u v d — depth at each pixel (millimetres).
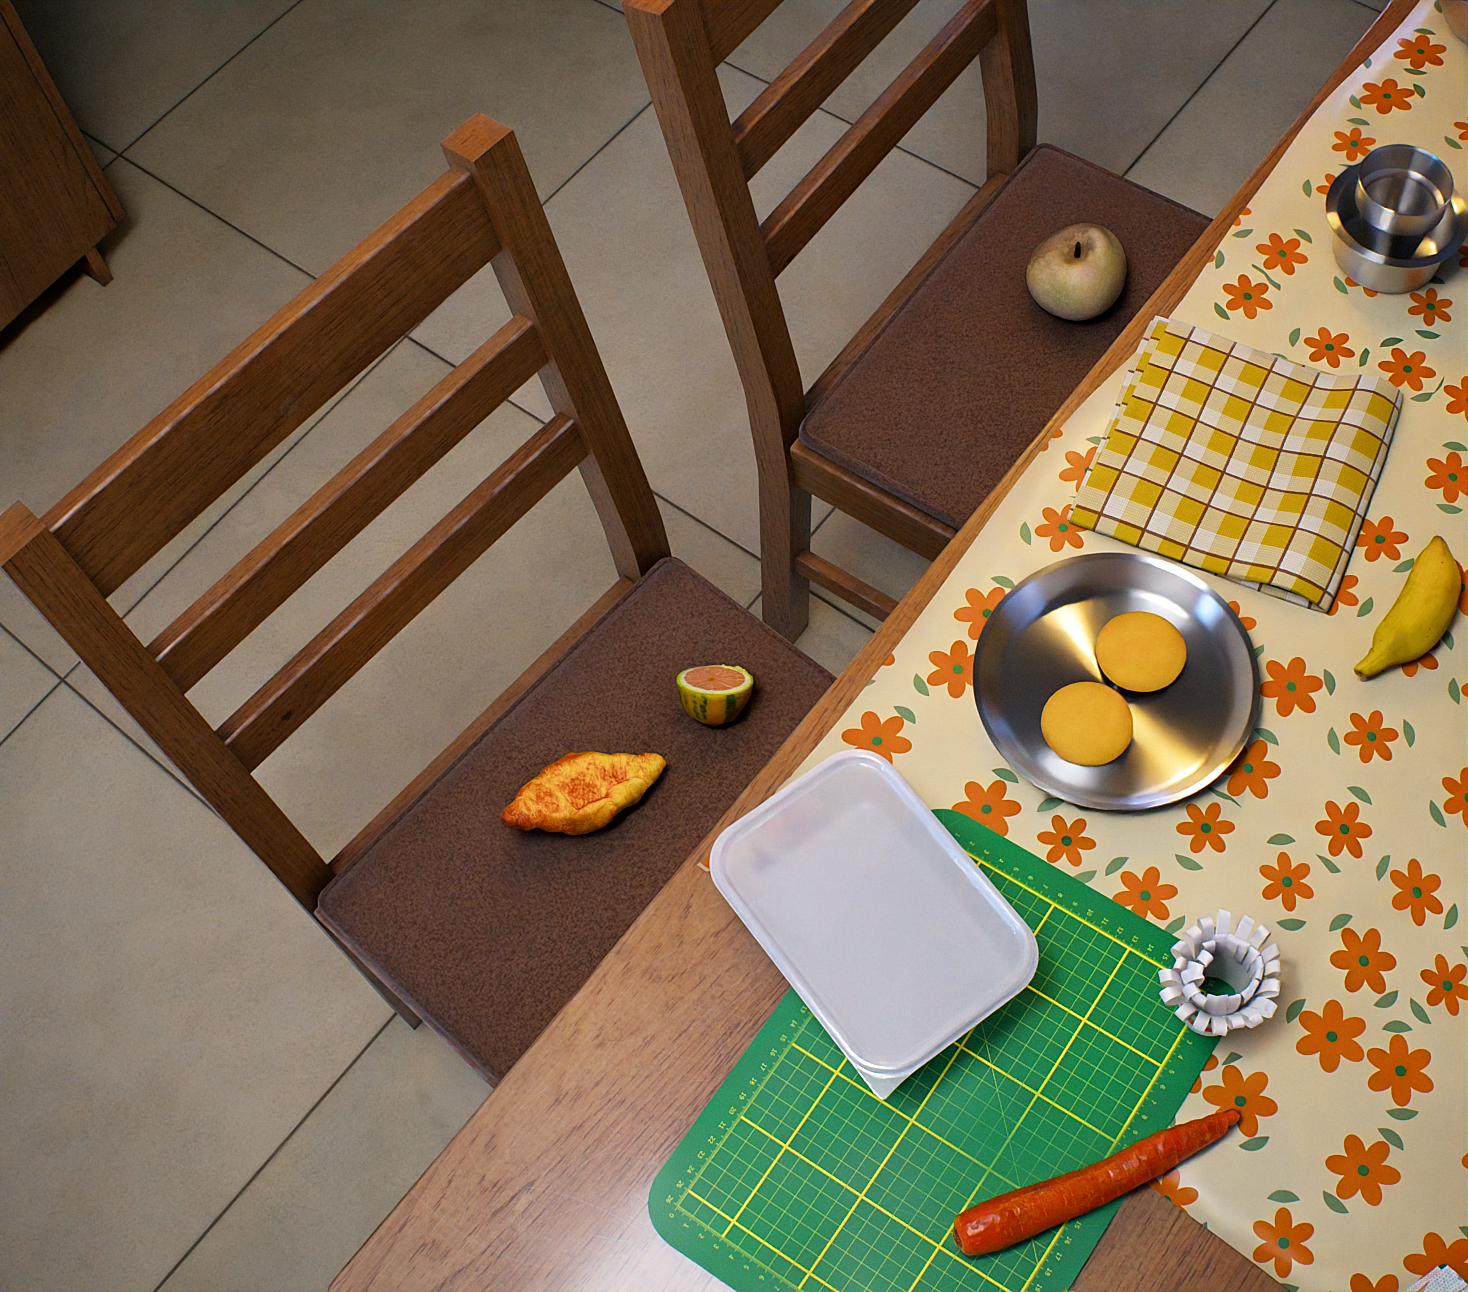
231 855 1914
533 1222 965
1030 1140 962
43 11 2663
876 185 2316
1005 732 1084
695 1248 948
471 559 1370
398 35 2545
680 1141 982
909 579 2016
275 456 2179
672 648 1484
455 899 1386
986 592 1139
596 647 1494
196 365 2265
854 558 2036
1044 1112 969
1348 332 1218
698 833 1401
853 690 1114
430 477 2143
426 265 1187
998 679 1105
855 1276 933
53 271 2258
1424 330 1214
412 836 1419
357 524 1258
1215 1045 979
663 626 1497
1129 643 1103
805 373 2172
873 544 2043
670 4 1220
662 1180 968
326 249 2344
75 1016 1833
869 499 1589
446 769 1451
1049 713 1084
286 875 1372
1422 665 1087
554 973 1352
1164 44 2407
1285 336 1221
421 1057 1784
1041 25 2443
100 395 2255
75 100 2547
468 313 2266
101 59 2588
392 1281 953
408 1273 955
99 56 2592
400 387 2215
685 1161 972
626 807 1417
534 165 2386
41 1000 1845
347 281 1142
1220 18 2425
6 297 2214
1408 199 1228
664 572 1527
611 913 1372
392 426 1257
